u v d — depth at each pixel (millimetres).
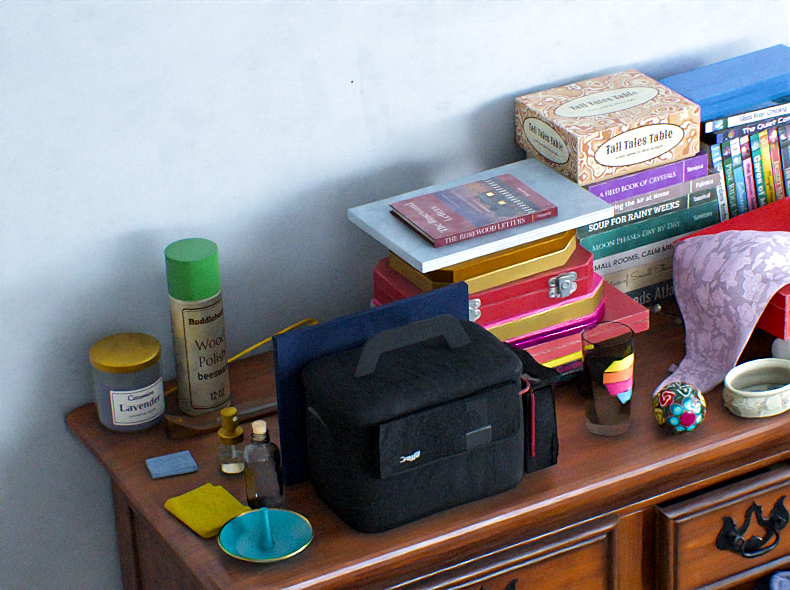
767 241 2680
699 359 2718
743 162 2863
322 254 2805
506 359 2436
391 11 2718
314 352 2471
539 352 2652
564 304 2644
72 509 2774
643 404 2650
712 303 2682
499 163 2881
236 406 2672
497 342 2471
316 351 2472
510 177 2712
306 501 2496
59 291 2648
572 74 2883
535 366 2503
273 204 2743
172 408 2685
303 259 2795
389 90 2760
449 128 2824
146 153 2633
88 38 2542
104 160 2611
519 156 2892
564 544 2541
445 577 2481
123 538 2772
